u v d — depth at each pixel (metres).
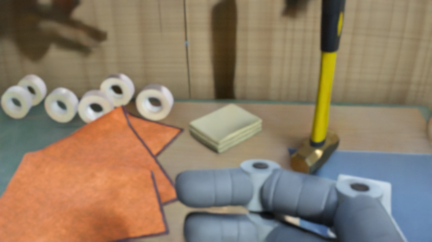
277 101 0.628
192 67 0.641
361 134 0.537
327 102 0.432
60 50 0.641
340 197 0.114
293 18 0.579
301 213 0.121
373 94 0.638
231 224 0.129
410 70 0.605
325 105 0.432
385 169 0.466
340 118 0.576
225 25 0.596
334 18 0.370
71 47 0.637
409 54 0.590
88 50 0.638
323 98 0.426
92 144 0.527
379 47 0.590
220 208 0.422
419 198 0.415
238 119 0.540
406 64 0.600
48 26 0.617
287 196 0.123
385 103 0.645
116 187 0.440
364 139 0.526
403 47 0.584
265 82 0.645
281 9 0.573
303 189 0.121
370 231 0.089
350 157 0.490
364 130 0.546
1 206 0.407
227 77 0.646
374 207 0.101
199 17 0.592
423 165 0.467
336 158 0.490
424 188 0.429
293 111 0.597
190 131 0.539
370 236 0.088
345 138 0.530
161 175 0.470
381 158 0.485
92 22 0.608
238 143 0.524
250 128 0.528
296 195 0.122
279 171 0.130
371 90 0.634
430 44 0.574
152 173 0.461
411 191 0.427
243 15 0.584
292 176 0.126
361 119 0.572
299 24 0.584
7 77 0.680
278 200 0.125
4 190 0.448
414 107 0.603
